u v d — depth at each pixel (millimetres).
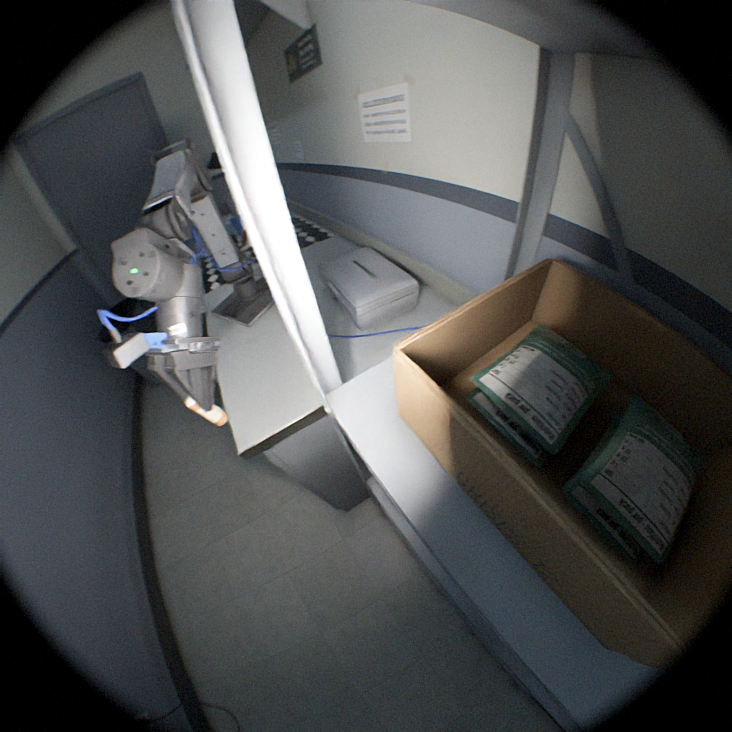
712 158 110
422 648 713
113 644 456
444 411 193
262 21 521
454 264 582
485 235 462
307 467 637
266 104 903
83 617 432
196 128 1335
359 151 622
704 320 194
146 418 1594
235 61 95
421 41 284
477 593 186
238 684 614
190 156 342
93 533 719
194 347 313
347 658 709
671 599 104
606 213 251
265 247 193
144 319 1703
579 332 324
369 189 691
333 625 803
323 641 759
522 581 184
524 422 229
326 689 622
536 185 316
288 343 607
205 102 92
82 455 892
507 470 152
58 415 835
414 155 484
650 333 228
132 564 820
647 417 195
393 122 466
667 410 235
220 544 1042
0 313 603
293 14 370
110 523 848
